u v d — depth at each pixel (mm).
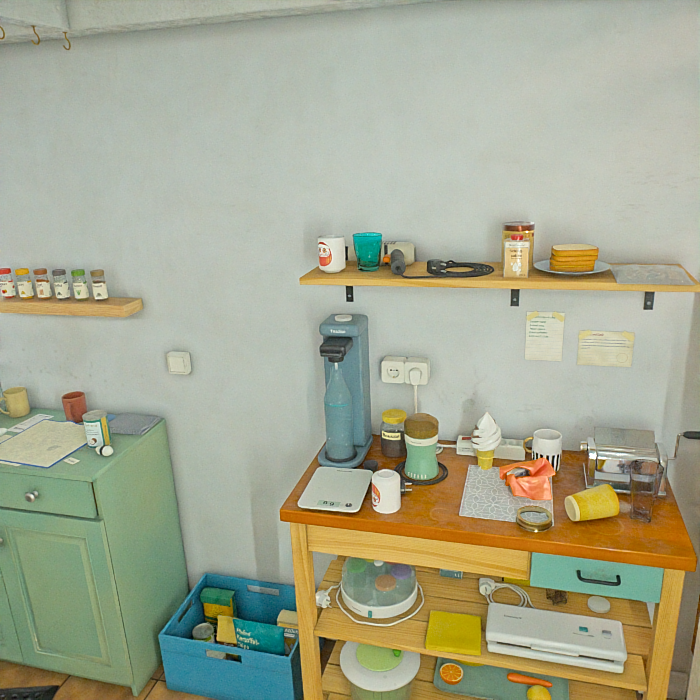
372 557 1763
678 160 1671
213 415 2311
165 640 2214
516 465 1773
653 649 1614
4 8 1636
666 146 1668
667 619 1577
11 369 2492
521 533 1596
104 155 2099
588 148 1718
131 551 2189
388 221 1922
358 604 1919
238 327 2170
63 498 2025
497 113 1749
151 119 2017
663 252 1750
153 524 2313
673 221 1720
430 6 1710
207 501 2443
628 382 1886
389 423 2135
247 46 1868
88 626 2187
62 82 2057
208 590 2460
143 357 2311
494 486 1808
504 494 1766
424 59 1755
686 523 1975
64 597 2172
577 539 1564
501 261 1780
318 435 2222
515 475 1759
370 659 2018
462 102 1764
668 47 1599
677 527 1593
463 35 1711
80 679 2350
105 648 2206
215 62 1908
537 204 1796
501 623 1794
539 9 1646
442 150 1817
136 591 2229
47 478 2016
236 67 1896
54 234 2246
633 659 1743
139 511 2224
